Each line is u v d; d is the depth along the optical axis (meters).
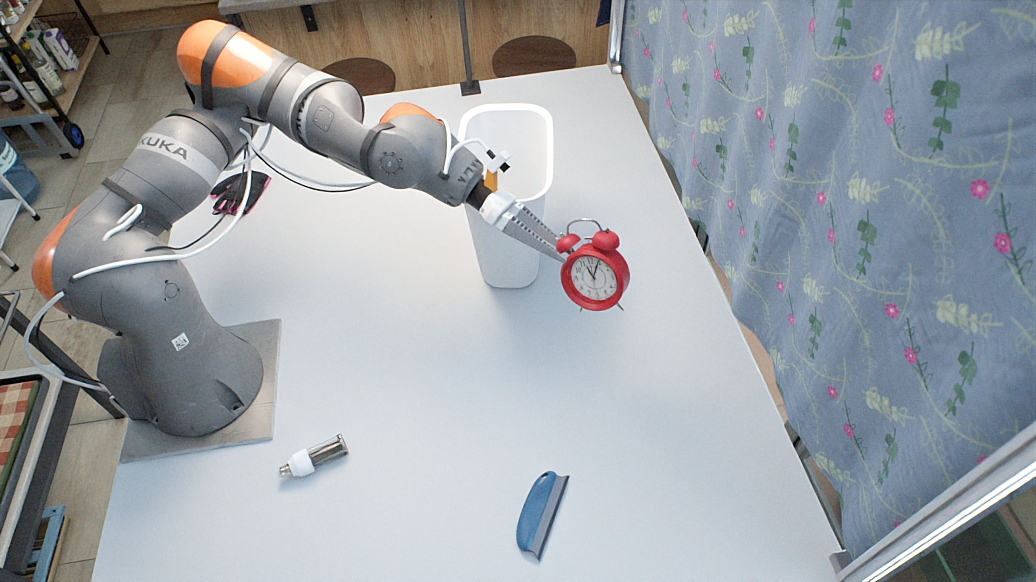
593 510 1.173
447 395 1.333
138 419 1.309
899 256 0.877
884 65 0.862
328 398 1.342
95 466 2.146
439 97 1.967
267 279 1.550
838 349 1.055
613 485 1.199
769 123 1.187
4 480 1.757
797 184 1.103
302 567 1.136
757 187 1.272
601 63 2.778
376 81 2.307
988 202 0.730
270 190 1.745
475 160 1.126
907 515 0.937
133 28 3.848
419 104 1.950
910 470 0.913
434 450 1.259
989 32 0.683
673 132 1.671
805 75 1.023
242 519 1.193
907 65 0.815
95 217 1.043
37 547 1.979
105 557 1.163
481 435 1.274
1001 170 0.705
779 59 1.111
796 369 1.213
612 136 1.815
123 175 1.069
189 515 1.203
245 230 1.656
